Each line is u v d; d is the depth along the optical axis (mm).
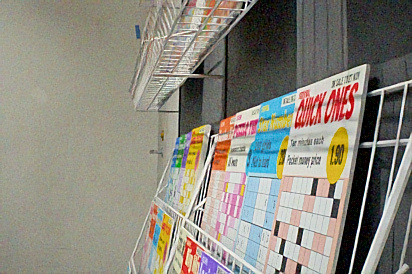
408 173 422
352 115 570
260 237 808
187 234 1173
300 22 806
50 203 3841
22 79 3841
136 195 3913
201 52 1095
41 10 3870
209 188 1301
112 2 3931
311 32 759
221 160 1225
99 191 3884
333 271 547
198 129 1579
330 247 559
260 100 1021
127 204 3904
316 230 604
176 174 1965
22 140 3830
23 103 3838
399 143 480
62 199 3852
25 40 3851
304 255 622
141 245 3907
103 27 3919
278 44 915
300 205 667
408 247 489
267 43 981
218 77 1334
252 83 1083
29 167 3831
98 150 3891
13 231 3804
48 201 3840
